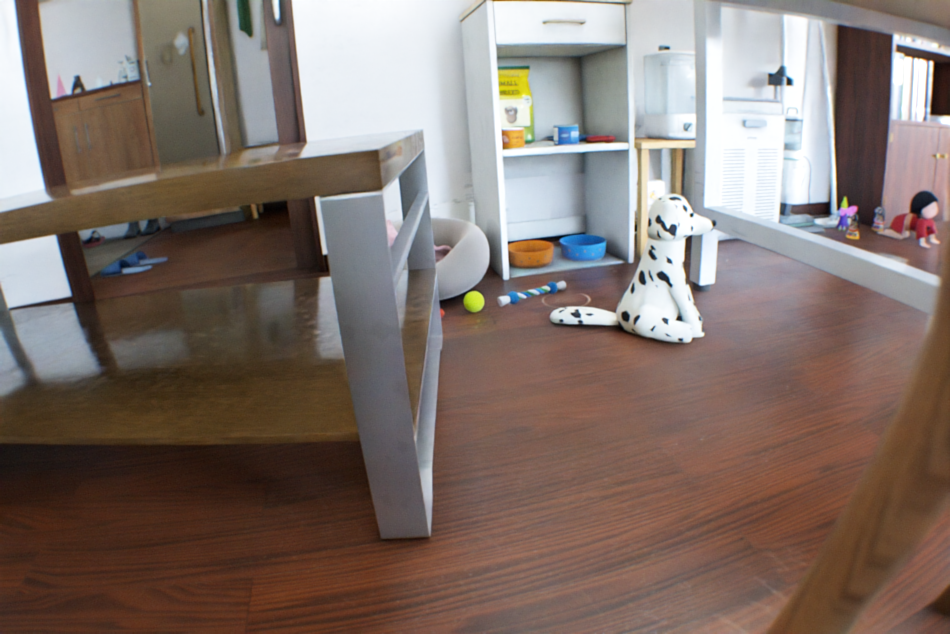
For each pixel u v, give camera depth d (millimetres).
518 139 1425
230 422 578
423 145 980
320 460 775
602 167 1671
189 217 2813
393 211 1742
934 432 133
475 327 1217
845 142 1965
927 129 1781
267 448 809
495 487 697
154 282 1842
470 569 564
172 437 551
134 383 683
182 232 2838
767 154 1686
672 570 531
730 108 1611
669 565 539
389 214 1742
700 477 671
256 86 2972
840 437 703
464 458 763
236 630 486
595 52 1545
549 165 1775
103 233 3022
